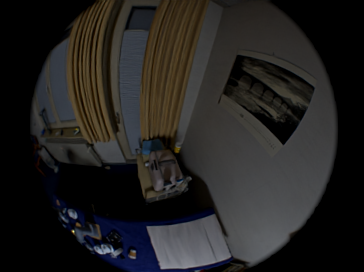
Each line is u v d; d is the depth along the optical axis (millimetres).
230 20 361
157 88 753
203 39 614
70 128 660
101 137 742
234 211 496
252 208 362
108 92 736
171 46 549
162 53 565
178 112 932
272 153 328
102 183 1000
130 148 1368
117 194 987
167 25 370
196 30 448
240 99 521
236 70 505
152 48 461
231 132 625
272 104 324
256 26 213
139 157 1006
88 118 573
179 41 524
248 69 417
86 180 864
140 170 885
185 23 418
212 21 468
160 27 399
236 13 262
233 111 587
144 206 1000
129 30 412
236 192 530
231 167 613
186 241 356
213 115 809
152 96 733
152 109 806
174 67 677
